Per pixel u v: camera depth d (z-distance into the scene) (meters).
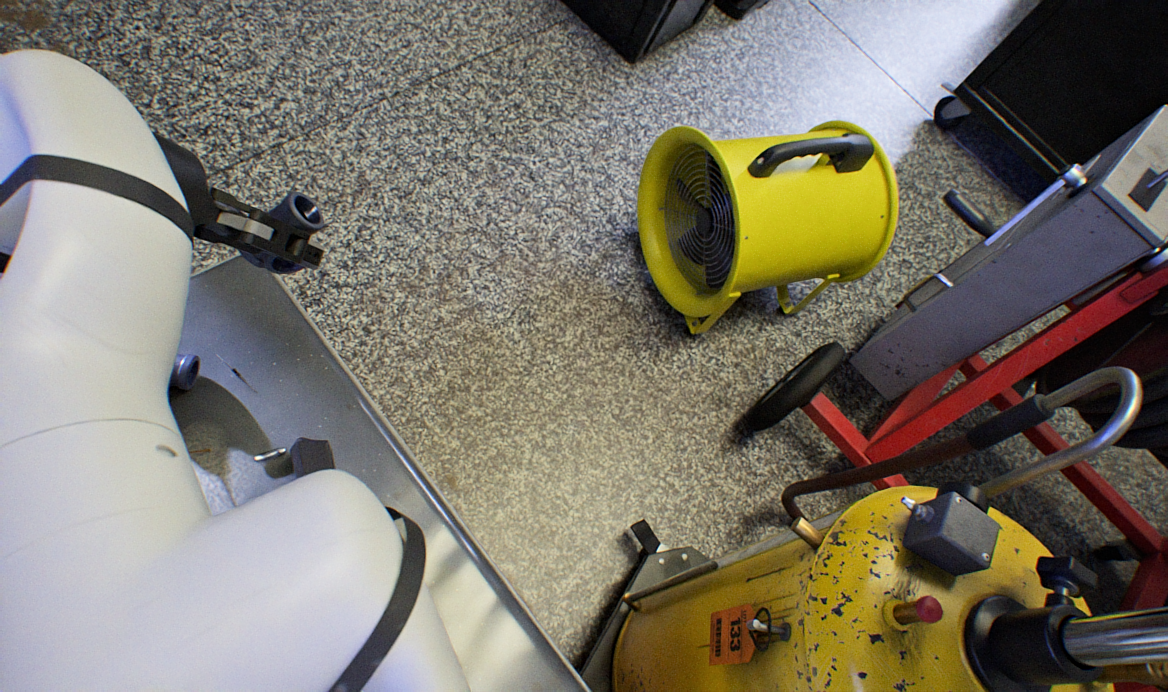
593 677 1.165
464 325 1.497
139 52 1.552
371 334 1.429
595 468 1.444
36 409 0.273
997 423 0.889
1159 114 1.174
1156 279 1.068
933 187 2.136
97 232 0.304
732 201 1.317
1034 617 0.615
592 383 1.525
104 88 0.359
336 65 1.690
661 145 1.501
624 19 1.884
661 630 1.017
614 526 1.404
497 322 1.522
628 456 1.477
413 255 1.533
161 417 0.306
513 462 1.401
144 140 0.359
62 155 0.306
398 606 0.267
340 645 0.257
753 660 0.761
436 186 1.625
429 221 1.580
